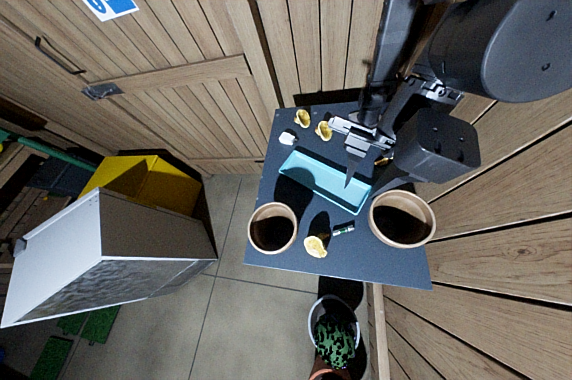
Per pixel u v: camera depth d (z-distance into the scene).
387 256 0.363
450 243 0.369
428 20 0.480
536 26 0.075
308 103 0.923
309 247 0.390
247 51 0.647
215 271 1.414
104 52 0.735
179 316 1.320
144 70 0.793
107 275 0.789
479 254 0.297
